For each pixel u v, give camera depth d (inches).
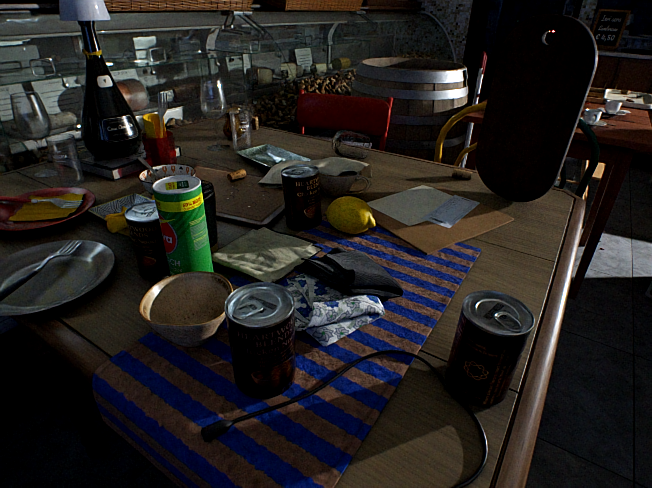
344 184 37.14
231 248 29.08
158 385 19.04
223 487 15.60
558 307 24.89
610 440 49.42
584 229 88.94
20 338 51.99
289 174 30.87
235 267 26.74
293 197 31.24
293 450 16.40
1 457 46.05
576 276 71.83
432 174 44.22
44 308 22.46
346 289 22.71
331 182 36.85
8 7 55.09
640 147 57.46
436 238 31.33
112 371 19.69
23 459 45.96
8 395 53.52
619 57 128.80
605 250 89.42
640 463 46.79
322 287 23.62
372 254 29.50
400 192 39.61
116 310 23.87
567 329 66.93
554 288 26.54
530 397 19.02
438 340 22.23
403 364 20.49
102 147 41.92
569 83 31.38
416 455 16.46
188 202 22.12
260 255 28.50
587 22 143.30
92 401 53.17
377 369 20.18
